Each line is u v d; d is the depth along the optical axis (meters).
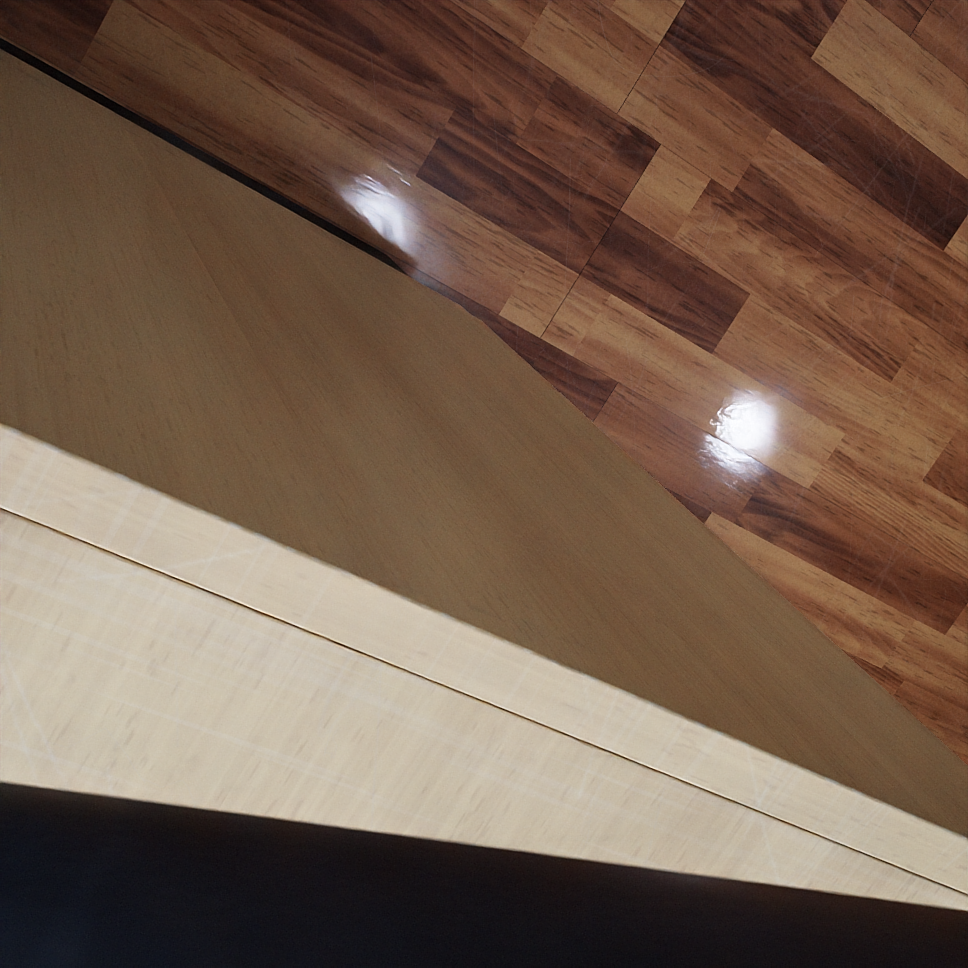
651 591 0.516
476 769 0.373
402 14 1.080
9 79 0.803
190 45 1.040
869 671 1.506
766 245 1.261
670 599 0.522
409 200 1.140
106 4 1.011
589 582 0.472
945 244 1.321
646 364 1.270
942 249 1.322
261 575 0.330
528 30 1.116
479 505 0.484
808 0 1.181
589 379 1.258
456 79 1.113
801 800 0.415
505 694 0.365
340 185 1.117
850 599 1.457
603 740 0.382
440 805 0.374
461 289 1.185
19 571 0.311
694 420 1.310
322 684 0.347
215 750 0.345
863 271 1.304
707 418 1.314
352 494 0.403
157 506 0.315
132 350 0.411
